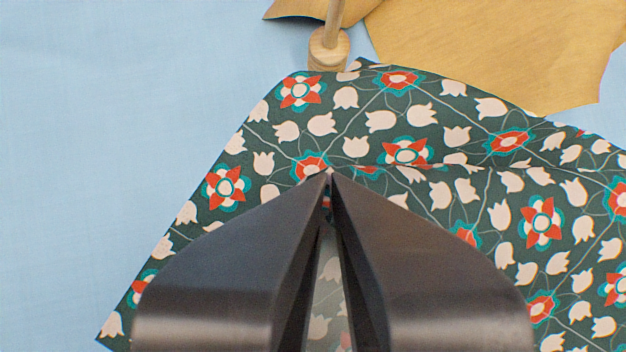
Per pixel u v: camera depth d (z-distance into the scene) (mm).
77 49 272
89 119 265
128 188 259
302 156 250
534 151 244
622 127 275
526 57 241
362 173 161
